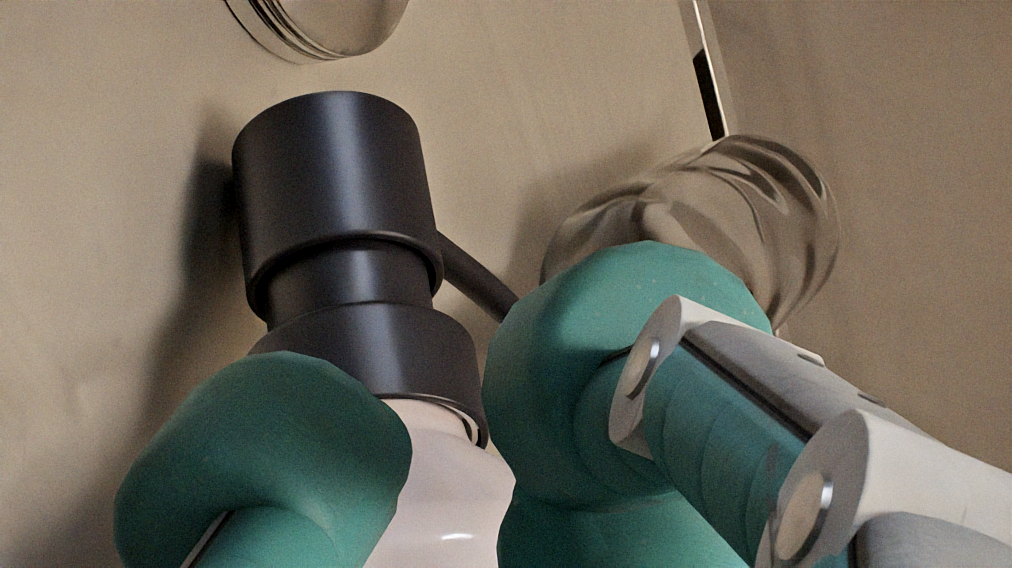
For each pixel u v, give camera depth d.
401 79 0.390
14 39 0.296
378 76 0.383
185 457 0.211
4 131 0.293
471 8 0.416
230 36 0.343
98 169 0.311
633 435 0.181
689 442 0.163
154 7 0.326
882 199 0.590
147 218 0.320
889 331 0.605
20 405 0.291
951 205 0.584
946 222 0.586
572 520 0.217
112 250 0.312
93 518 0.302
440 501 0.271
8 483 0.287
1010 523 0.131
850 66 0.578
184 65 0.332
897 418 0.147
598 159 0.460
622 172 0.470
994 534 0.130
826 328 0.611
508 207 0.422
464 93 0.410
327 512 0.211
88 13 0.311
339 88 0.371
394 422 0.228
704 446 0.160
